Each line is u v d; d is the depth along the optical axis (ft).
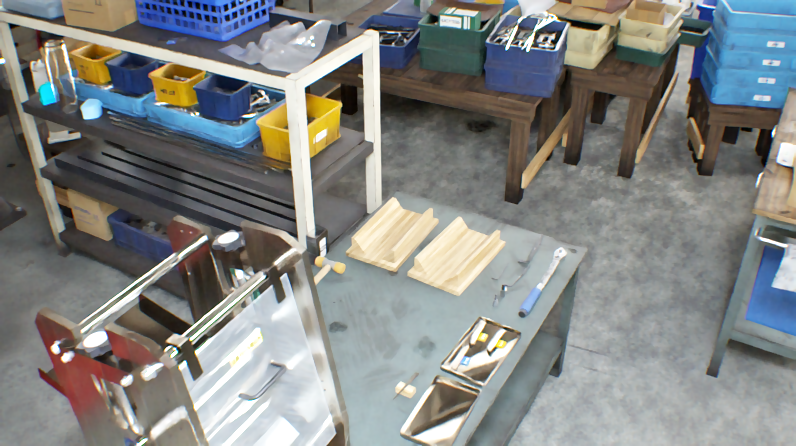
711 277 11.964
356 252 9.059
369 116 9.689
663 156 15.284
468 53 13.328
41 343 10.793
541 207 13.729
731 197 13.963
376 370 7.510
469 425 6.908
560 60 13.025
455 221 9.274
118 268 12.298
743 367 10.270
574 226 13.213
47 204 12.030
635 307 11.385
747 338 9.601
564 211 13.613
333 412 5.632
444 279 8.614
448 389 7.273
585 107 14.329
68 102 10.881
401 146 15.697
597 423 9.509
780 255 10.994
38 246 12.822
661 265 12.248
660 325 11.035
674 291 11.687
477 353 7.683
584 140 15.871
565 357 10.518
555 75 12.597
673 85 16.896
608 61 14.153
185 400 4.189
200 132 9.912
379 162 10.127
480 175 14.693
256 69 8.215
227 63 8.373
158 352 4.095
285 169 9.159
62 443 9.262
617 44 14.093
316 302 5.139
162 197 10.566
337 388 5.495
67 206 13.224
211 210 10.277
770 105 13.707
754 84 13.522
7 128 16.634
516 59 12.593
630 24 13.766
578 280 11.952
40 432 9.403
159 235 11.678
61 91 10.749
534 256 9.064
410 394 7.168
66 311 11.393
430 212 9.473
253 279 4.811
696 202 13.827
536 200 13.927
